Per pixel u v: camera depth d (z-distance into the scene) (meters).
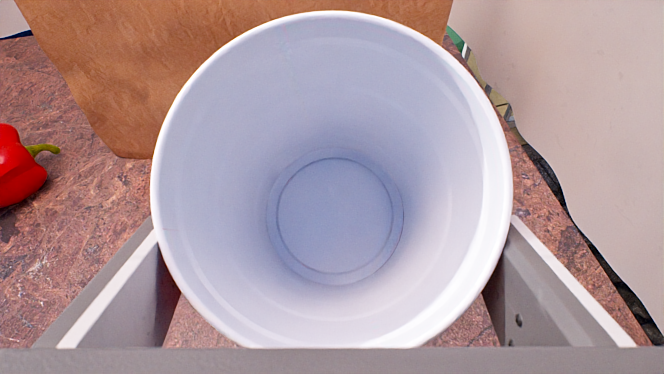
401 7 0.348
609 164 0.408
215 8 0.351
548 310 0.083
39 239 0.468
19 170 0.465
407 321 0.117
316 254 0.220
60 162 0.531
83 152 0.540
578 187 0.460
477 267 0.109
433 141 0.150
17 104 0.593
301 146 0.210
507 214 0.105
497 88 0.592
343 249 0.220
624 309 0.414
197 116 0.120
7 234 0.472
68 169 0.524
